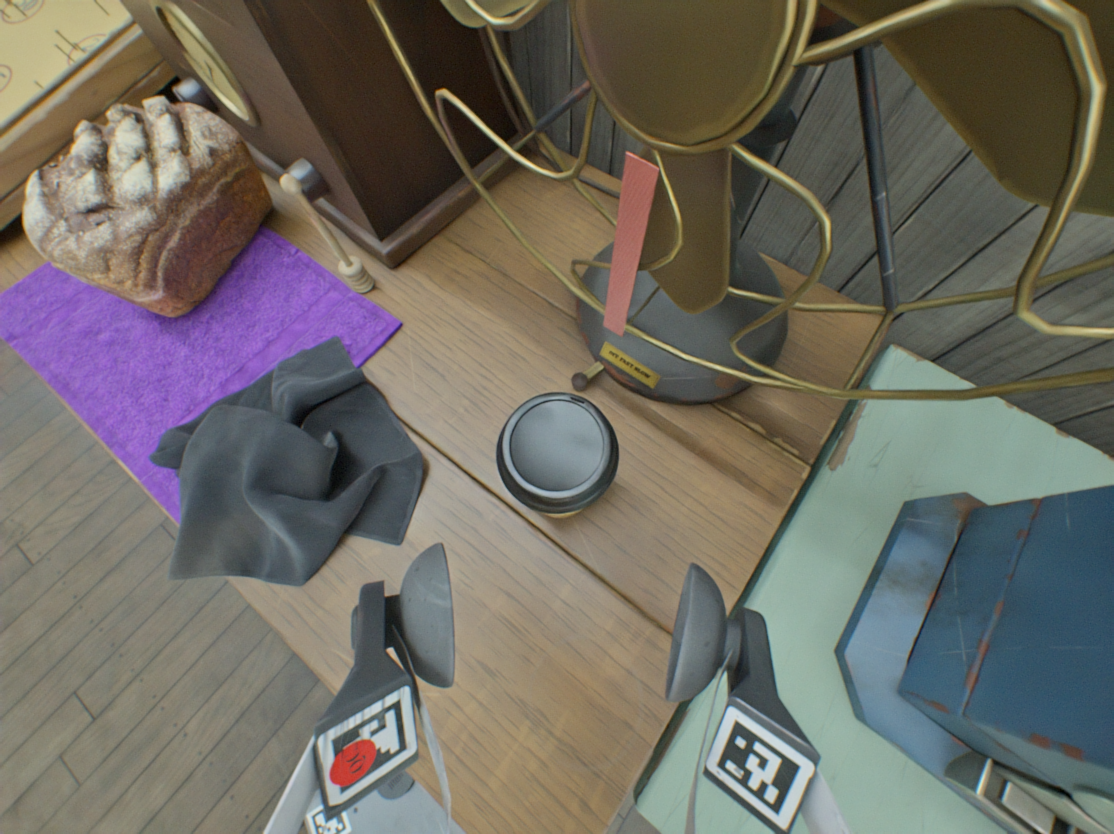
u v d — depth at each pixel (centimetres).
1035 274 9.5
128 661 95.3
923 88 11.6
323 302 37.1
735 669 11.9
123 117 31.2
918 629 26.2
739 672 11.7
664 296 30.4
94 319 37.0
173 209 31.6
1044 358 34.4
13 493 110.2
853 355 34.5
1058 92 9.9
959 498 30.6
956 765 24.2
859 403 35.2
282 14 22.9
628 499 30.6
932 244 33.1
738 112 10.3
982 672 21.1
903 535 29.9
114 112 30.9
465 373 34.7
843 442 33.9
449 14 29.7
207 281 36.4
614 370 32.8
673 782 26.2
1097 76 6.9
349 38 26.0
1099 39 8.8
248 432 27.8
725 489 30.7
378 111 30.0
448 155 36.9
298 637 27.8
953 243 32.2
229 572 28.3
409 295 37.6
